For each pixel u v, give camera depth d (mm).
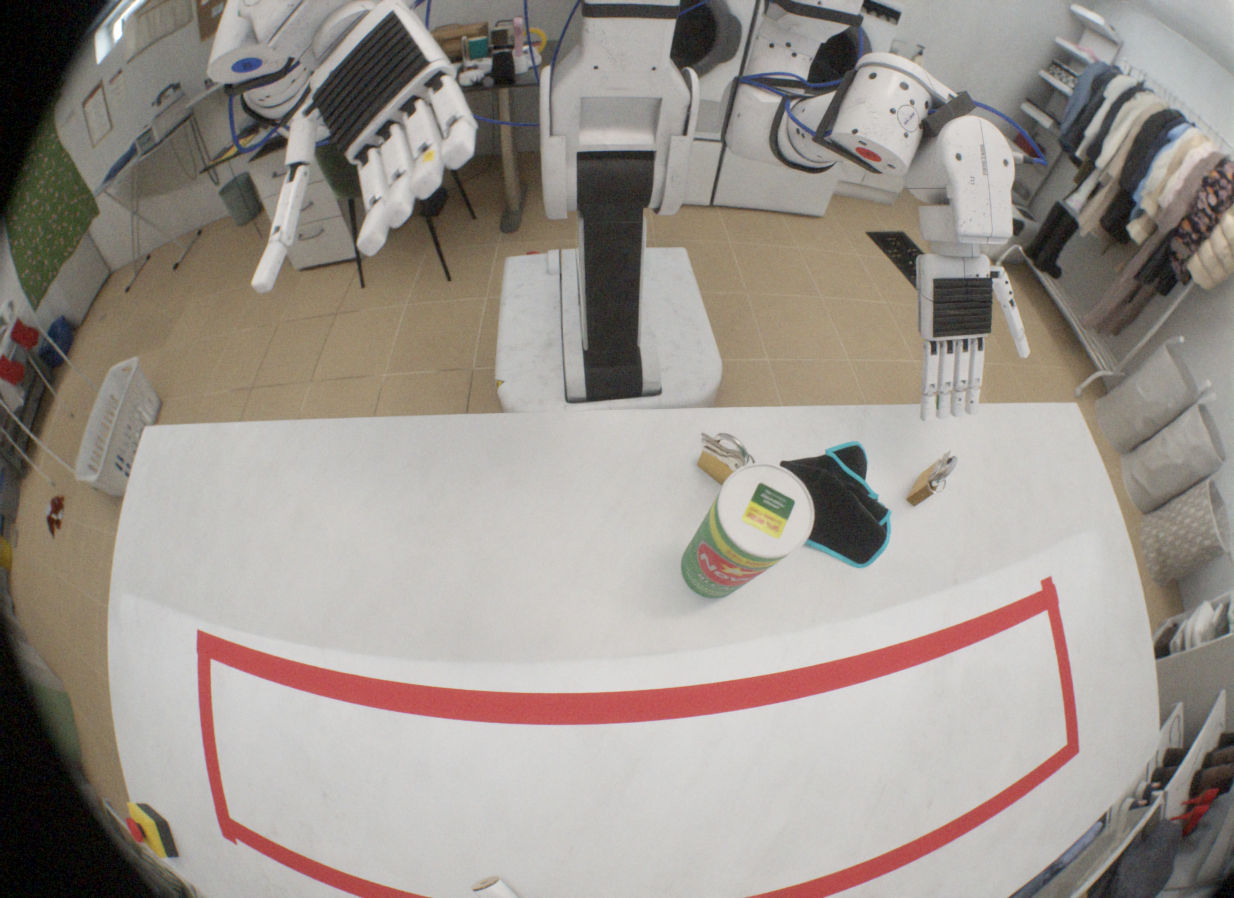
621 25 383
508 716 327
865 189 2278
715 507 290
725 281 1717
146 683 175
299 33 115
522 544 417
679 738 341
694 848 280
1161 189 975
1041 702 372
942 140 277
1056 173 1995
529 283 1052
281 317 1329
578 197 612
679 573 427
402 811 246
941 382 409
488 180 1931
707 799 310
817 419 549
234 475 374
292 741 246
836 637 410
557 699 345
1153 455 1372
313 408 1164
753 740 347
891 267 1994
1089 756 318
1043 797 294
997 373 1735
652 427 509
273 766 218
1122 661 400
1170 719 560
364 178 177
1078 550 500
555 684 352
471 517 421
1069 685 383
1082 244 1946
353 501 402
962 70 1766
